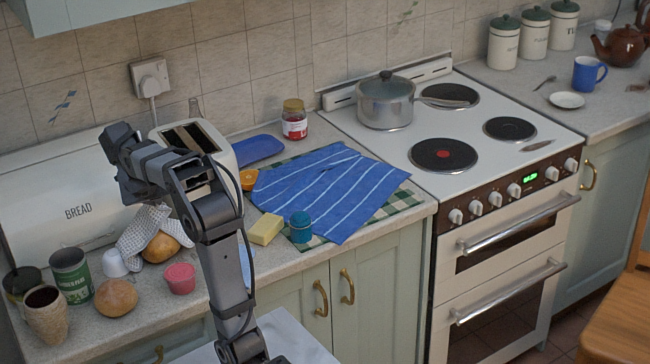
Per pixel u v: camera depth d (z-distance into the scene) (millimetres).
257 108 2073
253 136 2024
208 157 1132
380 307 1885
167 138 1725
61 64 1692
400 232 1785
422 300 1954
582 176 2149
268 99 2080
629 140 2212
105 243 1628
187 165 1174
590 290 2543
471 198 1841
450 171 1871
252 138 2019
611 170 2234
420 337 2034
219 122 2022
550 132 2042
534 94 2237
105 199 1612
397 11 2195
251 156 1949
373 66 2244
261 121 2102
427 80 2357
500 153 1951
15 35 1599
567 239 2274
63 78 1711
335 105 2182
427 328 2063
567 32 2488
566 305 2489
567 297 2464
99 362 1453
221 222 1115
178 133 1698
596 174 2106
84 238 1594
